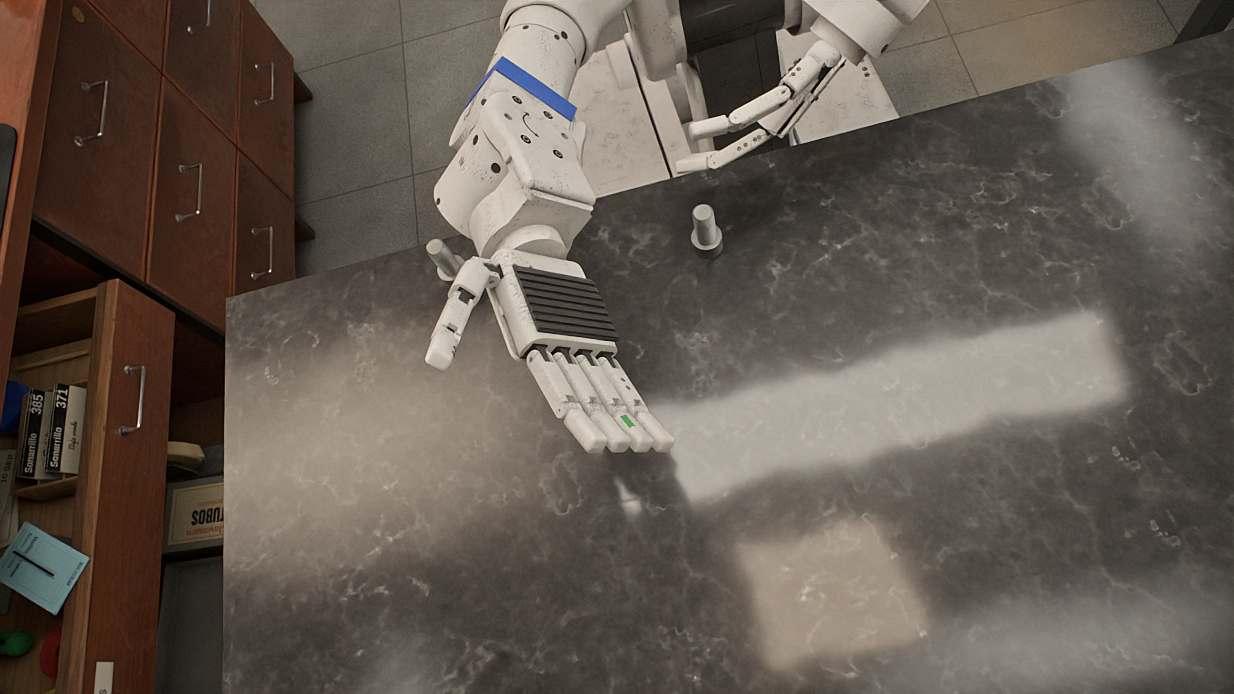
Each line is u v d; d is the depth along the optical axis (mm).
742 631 668
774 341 758
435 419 792
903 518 678
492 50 1906
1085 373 694
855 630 652
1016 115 799
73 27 1129
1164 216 733
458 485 762
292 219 1662
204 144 1395
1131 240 730
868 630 651
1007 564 650
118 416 1013
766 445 723
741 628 669
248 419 832
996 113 804
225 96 1503
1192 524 636
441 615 719
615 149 1272
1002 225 759
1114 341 700
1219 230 719
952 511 673
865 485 694
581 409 507
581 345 553
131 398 1044
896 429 706
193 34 1440
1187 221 727
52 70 1055
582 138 686
